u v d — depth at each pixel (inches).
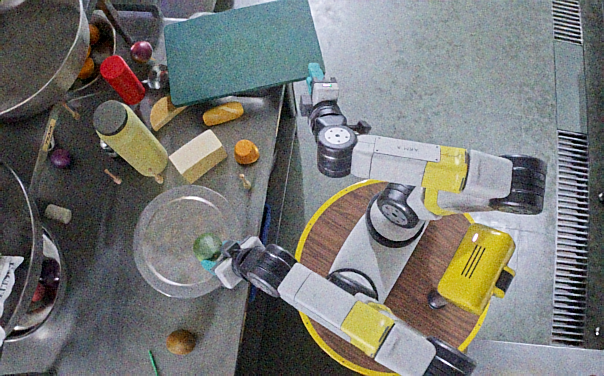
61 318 58.02
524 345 55.46
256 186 61.39
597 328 86.07
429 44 103.37
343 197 59.00
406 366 32.37
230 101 64.50
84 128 64.48
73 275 59.37
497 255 33.62
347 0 106.97
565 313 87.98
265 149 62.58
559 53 101.98
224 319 57.40
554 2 105.87
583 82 100.00
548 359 54.87
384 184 59.21
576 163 96.22
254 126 63.46
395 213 49.55
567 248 94.78
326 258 57.23
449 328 54.59
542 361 54.85
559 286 89.35
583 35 102.98
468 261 34.25
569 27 104.47
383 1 106.59
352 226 58.06
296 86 101.92
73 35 51.01
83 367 56.39
